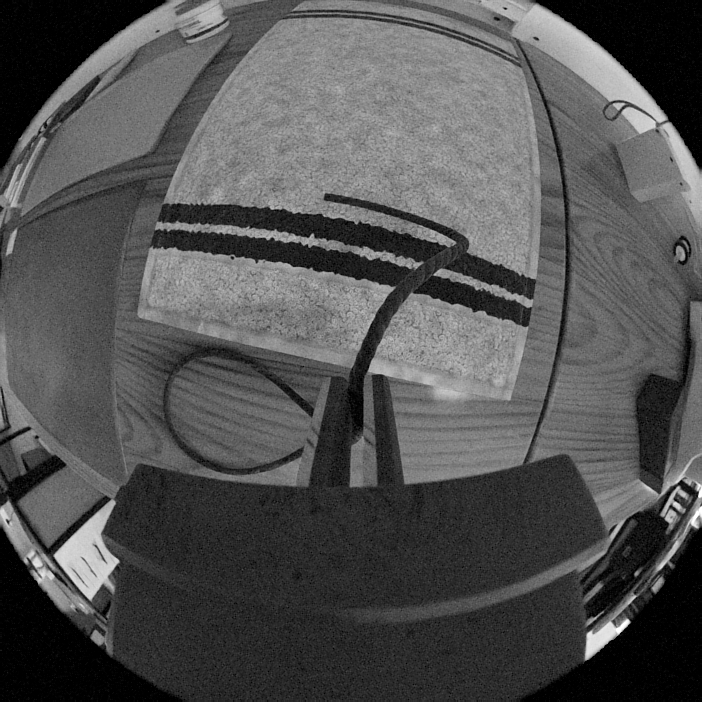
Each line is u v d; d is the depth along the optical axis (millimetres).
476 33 128
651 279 173
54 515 495
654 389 166
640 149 100
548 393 191
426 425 187
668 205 154
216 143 156
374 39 139
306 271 170
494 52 135
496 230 167
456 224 166
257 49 138
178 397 184
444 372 178
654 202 157
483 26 125
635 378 187
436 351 177
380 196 164
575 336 180
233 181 161
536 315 178
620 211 164
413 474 192
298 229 166
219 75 146
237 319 173
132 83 131
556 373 186
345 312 173
